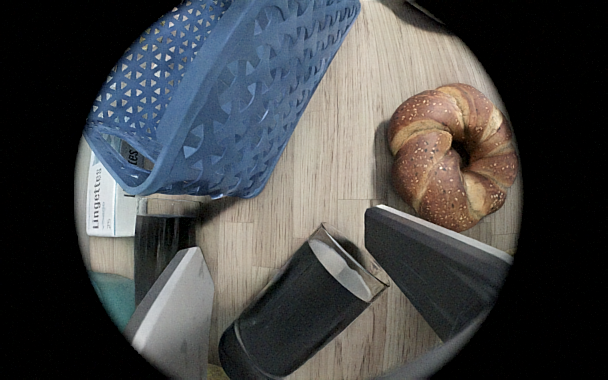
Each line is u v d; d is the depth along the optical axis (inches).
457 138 5.34
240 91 4.27
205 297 2.52
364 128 6.85
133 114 8.41
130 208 9.03
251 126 5.27
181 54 8.88
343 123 7.09
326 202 6.97
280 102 5.96
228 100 4.13
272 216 7.52
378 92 6.82
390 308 5.99
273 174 7.70
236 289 7.65
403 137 5.56
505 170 4.40
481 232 5.42
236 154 5.28
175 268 2.15
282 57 4.88
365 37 7.17
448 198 4.68
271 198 7.62
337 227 6.77
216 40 9.23
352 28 7.38
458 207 4.63
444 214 4.82
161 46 7.86
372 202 6.52
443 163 4.82
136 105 8.33
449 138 5.03
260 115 5.40
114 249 10.36
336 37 6.91
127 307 7.86
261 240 7.55
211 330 7.82
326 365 6.34
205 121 3.86
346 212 6.73
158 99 9.10
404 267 2.38
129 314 7.88
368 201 6.56
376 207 3.13
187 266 2.21
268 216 7.57
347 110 7.09
